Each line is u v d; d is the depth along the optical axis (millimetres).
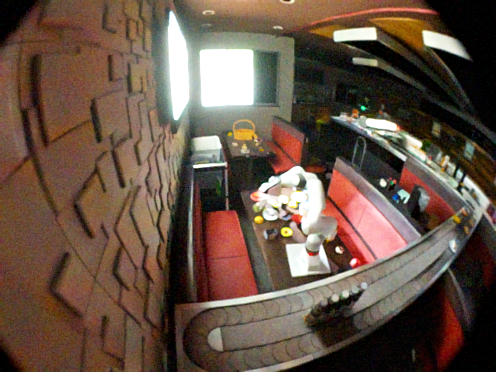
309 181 1264
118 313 406
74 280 252
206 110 3989
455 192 1575
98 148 432
